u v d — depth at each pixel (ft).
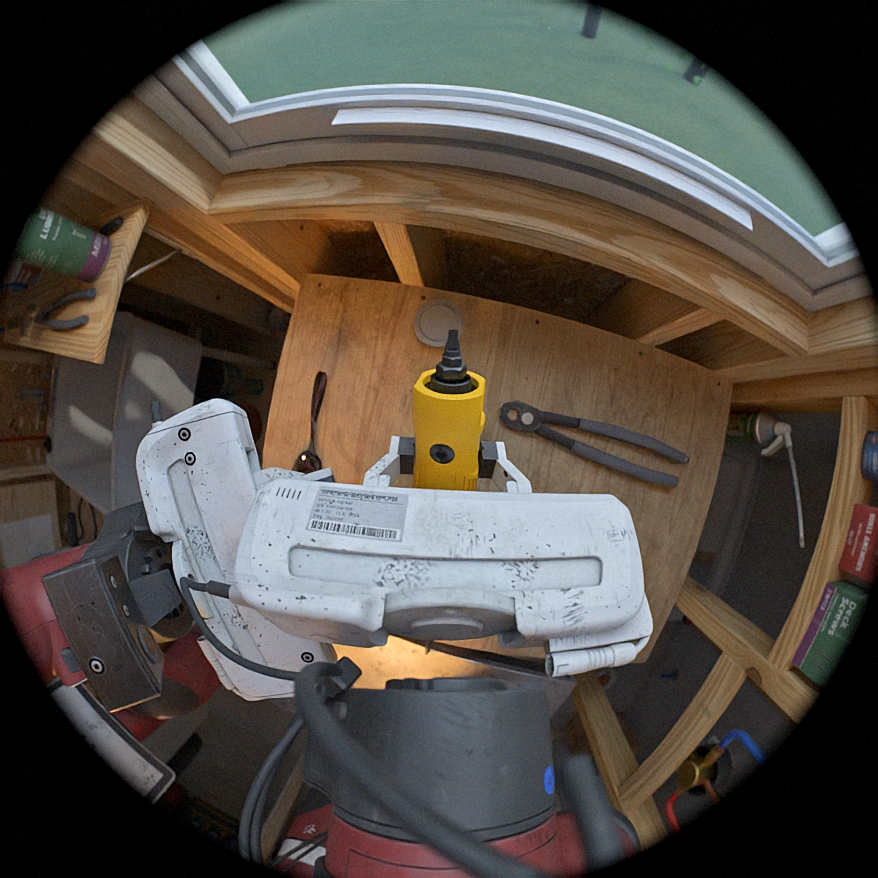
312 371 1.766
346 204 0.969
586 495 0.555
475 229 1.016
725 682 0.992
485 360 1.686
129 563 0.454
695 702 1.117
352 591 0.403
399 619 0.419
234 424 0.578
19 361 1.642
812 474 2.601
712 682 1.080
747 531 3.714
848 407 0.695
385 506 0.516
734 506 4.043
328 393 1.764
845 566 0.609
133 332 2.004
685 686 3.384
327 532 0.475
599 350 1.630
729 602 3.599
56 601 0.213
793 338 0.828
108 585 0.286
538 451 1.687
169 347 2.511
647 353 1.604
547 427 1.640
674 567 1.644
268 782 0.246
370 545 0.468
